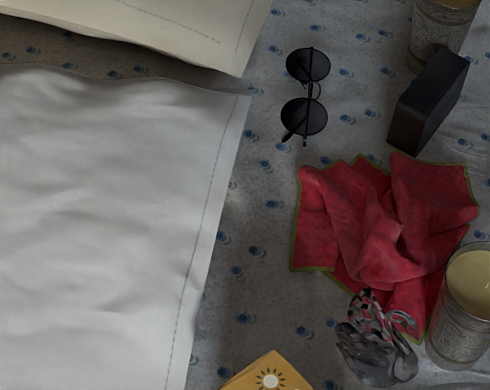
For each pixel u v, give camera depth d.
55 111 0.830
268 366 0.683
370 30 1.083
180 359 0.728
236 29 0.944
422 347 0.830
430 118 0.919
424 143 0.965
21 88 0.850
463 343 0.752
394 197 0.892
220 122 0.866
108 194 0.769
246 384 0.673
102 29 0.972
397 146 0.962
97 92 0.871
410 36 1.014
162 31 0.951
